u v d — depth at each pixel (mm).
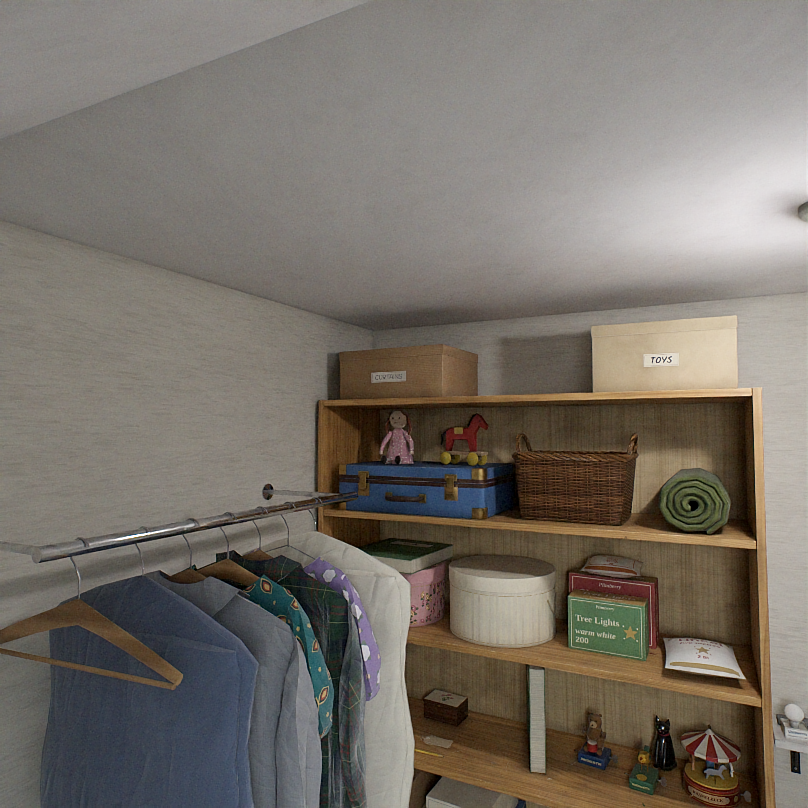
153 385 1453
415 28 601
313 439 2034
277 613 1175
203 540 1585
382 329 2379
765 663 1418
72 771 1072
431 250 1336
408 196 1029
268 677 1059
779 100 735
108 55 418
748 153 874
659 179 962
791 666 1733
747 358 1813
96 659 1053
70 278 1270
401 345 2352
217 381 1642
